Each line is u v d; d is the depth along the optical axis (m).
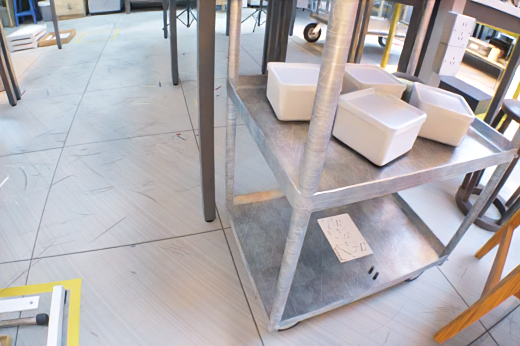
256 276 0.662
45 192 0.945
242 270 0.809
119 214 0.915
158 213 0.941
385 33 2.480
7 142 1.152
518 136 0.498
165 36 2.620
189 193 1.032
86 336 0.593
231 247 0.868
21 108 1.412
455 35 0.681
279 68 0.572
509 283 0.492
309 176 0.329
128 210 0.934
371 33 2.435
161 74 1.888
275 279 0.660
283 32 1.793
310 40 2.875
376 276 0.666
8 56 1.335
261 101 0.595
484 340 0.655
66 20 3.380
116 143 1.226
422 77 0.820
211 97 0.690
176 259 0.812
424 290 0.788
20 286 0.652
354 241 0.768
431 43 0.762
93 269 0.742
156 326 0.648
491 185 0.572
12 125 1.268
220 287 0.759
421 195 1.141
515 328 0.677
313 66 0.593
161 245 0.843
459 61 0.742
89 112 1.423
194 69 1.997
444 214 1.060
